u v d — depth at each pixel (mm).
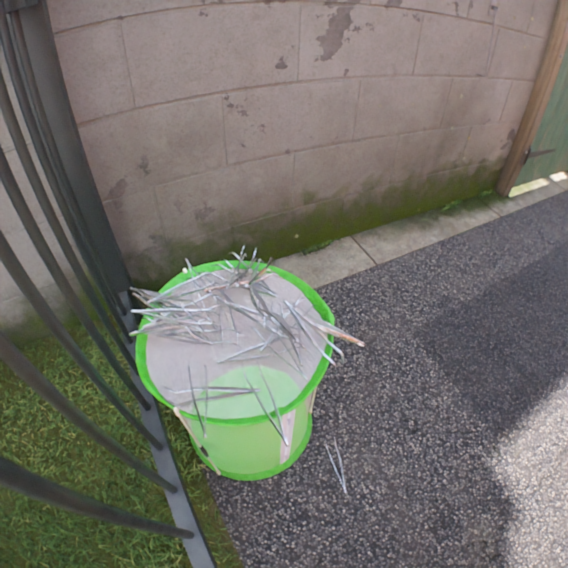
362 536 727
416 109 1171
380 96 1065
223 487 809
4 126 625
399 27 906
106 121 751
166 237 1075
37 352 1047
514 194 1829
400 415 955
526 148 1568
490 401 974
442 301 1257
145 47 676
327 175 1207
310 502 789
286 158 1082
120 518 301
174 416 929
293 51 841
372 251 1436
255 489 810
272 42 800
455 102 1229
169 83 762
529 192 1868
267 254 1342
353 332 1158
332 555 696
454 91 1186
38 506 709
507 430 903
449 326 1178
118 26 617
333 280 1319
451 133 1344
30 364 252
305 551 703
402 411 964
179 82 772
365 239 1487
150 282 1165
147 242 1051
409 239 1498
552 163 1847
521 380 1020
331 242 1463
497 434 898
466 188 1684
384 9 846
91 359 1021
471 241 1507
